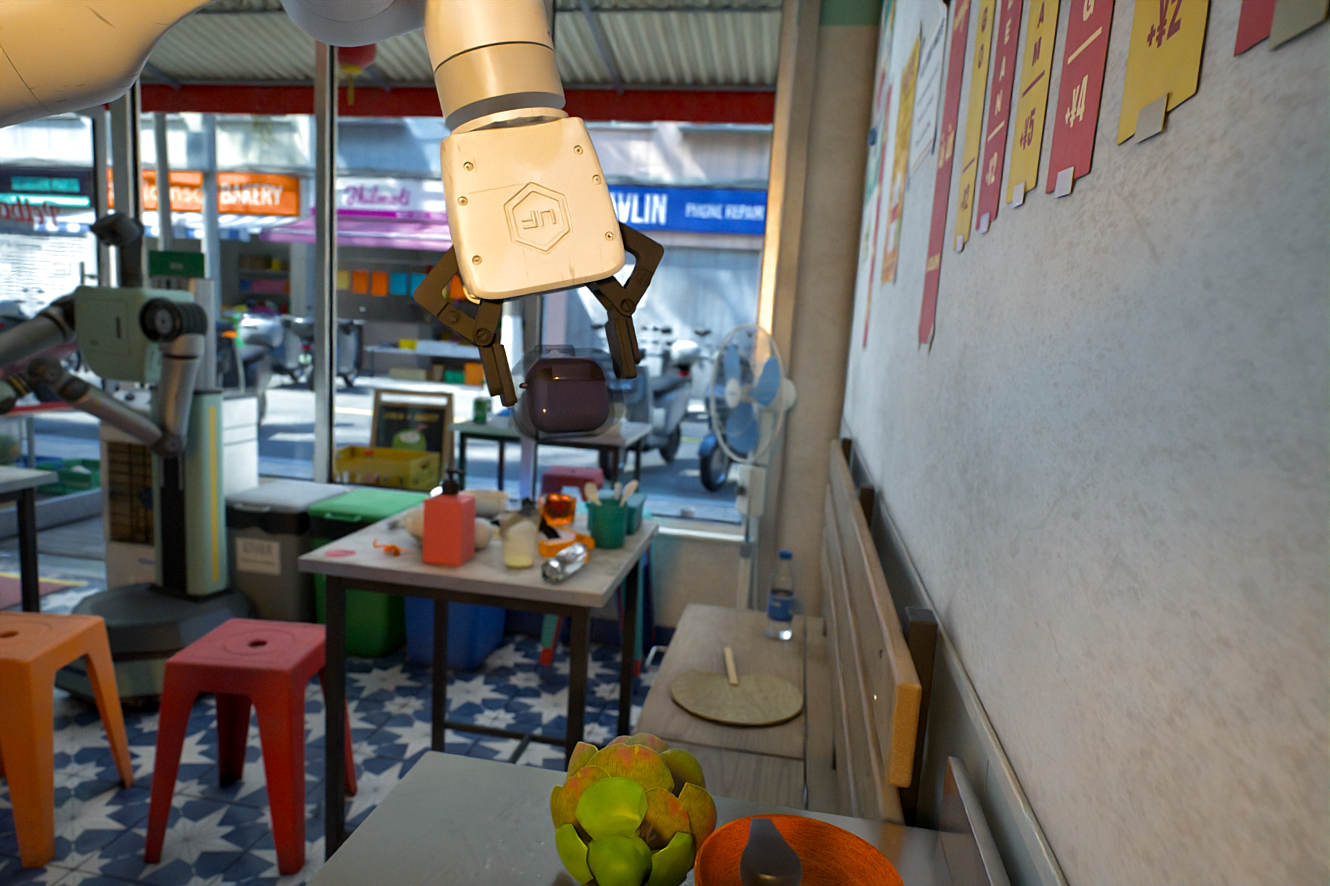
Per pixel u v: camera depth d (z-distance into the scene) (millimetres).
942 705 746
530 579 1541
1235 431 296
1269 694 262
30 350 2379
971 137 860
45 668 1790
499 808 613
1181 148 361
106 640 1999
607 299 532
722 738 1581
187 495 2623
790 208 2775
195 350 2351
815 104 2786
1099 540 416
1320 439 248
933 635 750
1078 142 502
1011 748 534
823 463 2945
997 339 673
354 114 4907
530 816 605
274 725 1768
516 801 623
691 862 505
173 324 2295
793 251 2792
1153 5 403
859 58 2742
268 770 1775
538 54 486
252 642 1908
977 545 679
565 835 504
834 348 2884
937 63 1182
